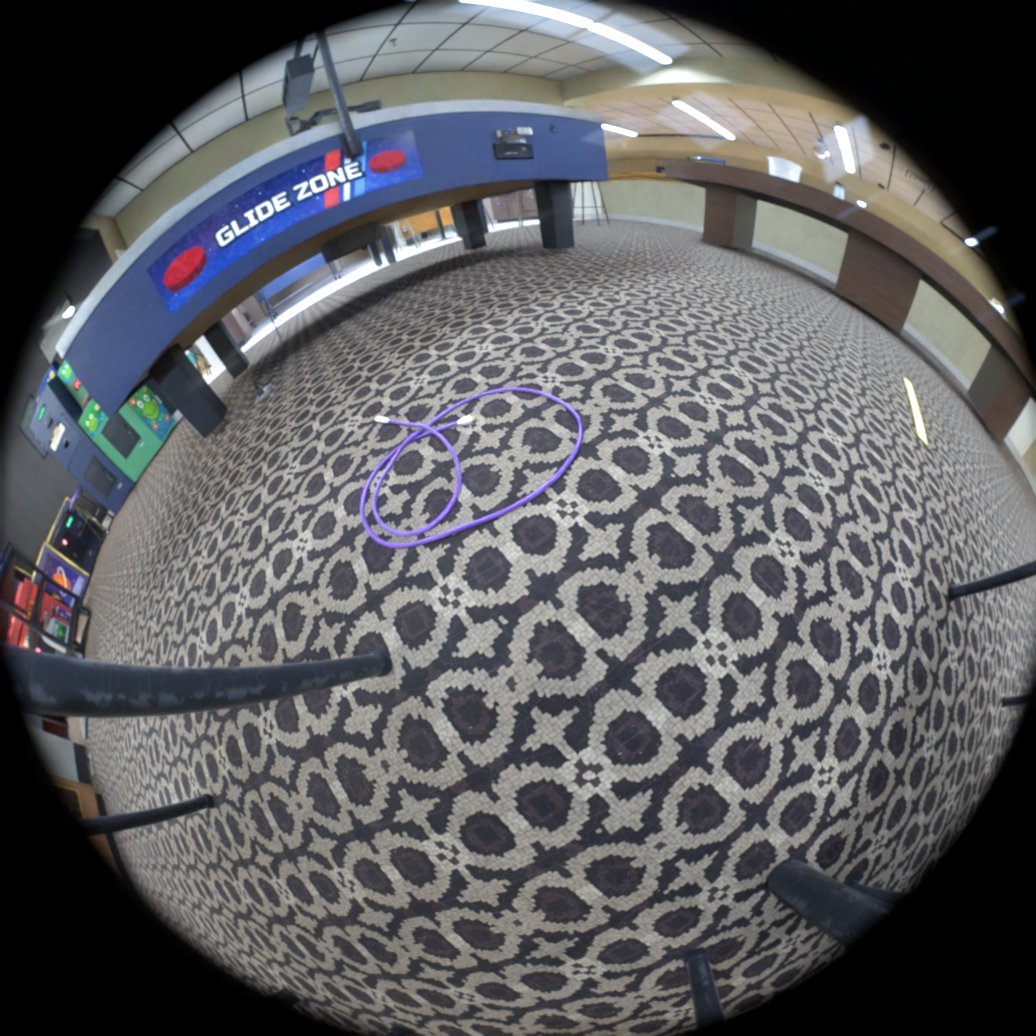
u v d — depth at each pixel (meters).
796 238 1.385
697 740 0.175
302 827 0.151
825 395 0.355
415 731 0.213
